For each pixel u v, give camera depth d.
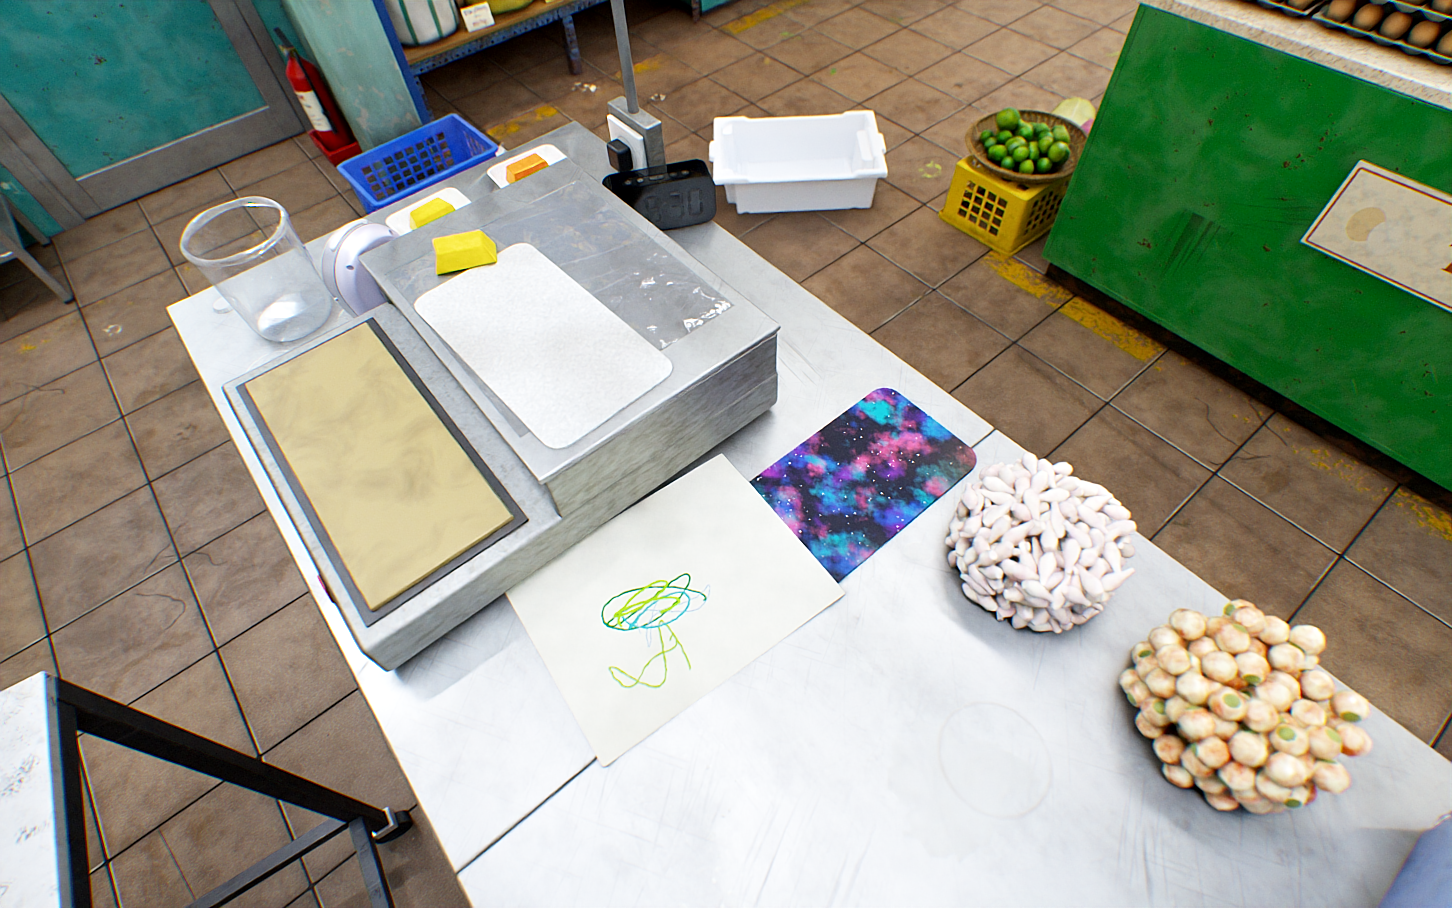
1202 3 1.531
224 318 1.013
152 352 2.241
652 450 0.743
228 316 1.015
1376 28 1.392
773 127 2.570
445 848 0.611
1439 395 1.565
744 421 0.831
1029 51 3.047
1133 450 1.853
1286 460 1.813
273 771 1.035
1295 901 0.560
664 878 0.590
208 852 1.412
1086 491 0.695
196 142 2.733
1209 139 1.645
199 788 1.482
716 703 0.670
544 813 0.623
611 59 3.183
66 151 2.518
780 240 2.407
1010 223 2.238
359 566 0.684
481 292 0.802
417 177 2.702
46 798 0.640
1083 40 3.079
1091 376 2.001
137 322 2.325
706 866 0.593
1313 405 1.786
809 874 0.587
